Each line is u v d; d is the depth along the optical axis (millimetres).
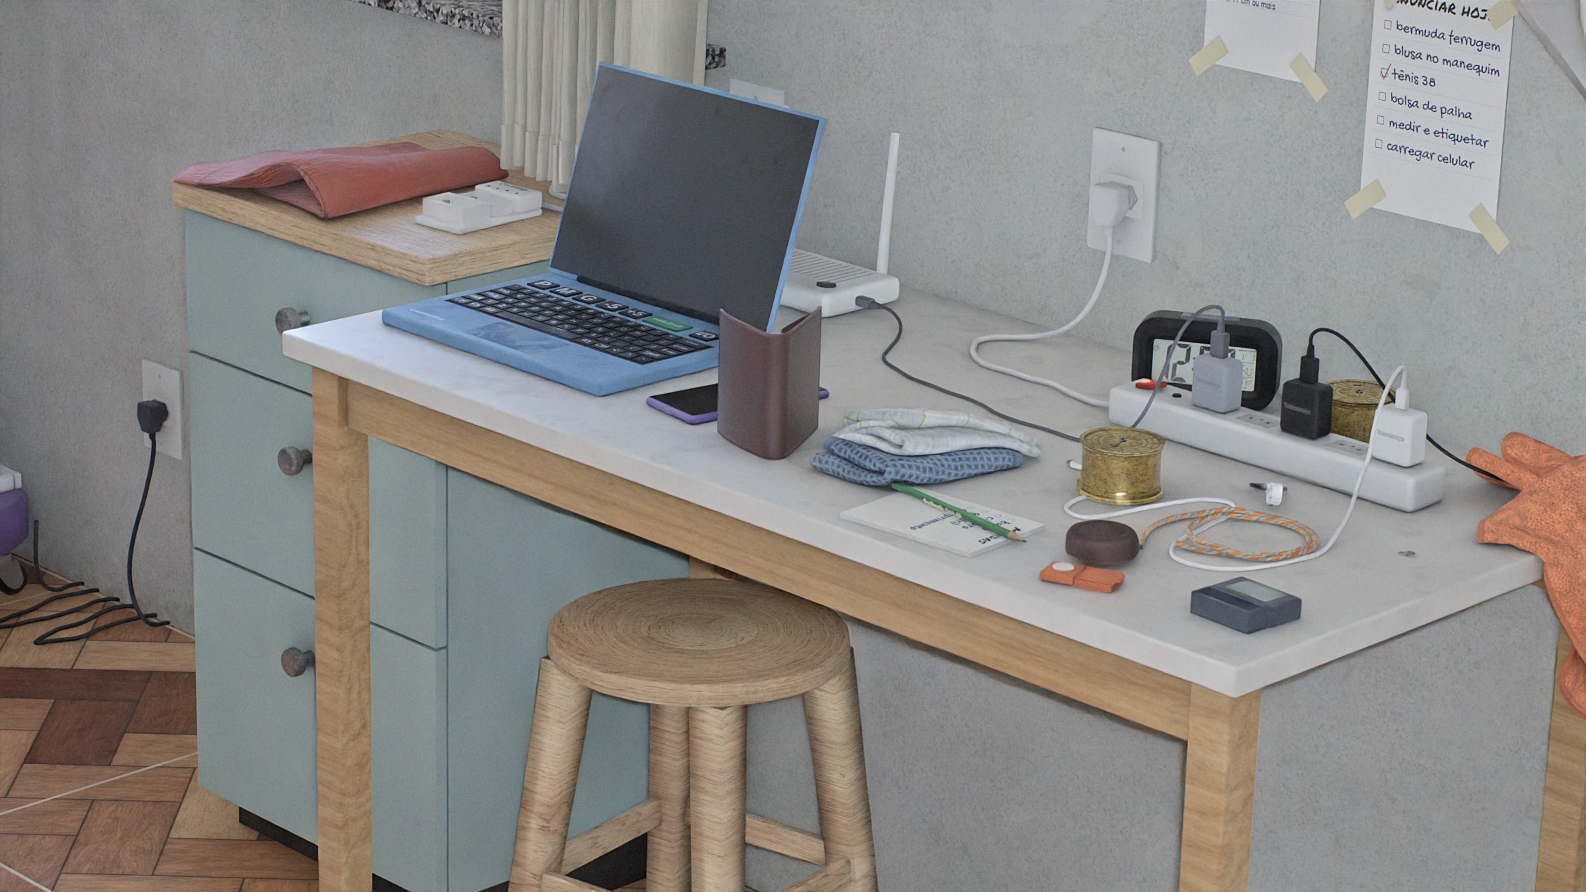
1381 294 3415
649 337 3574
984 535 3092
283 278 3978
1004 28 3681
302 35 4495
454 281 3811
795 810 4135
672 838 3918
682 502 3297
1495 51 3270
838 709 3722
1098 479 3187
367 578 3695
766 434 3273
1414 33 3328
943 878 3987
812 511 3151
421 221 3898
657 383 3489
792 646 3656
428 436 3539
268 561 4102
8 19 4945
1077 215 3662
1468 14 3283
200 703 4254
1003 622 3042
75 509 5066
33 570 5138
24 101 4956
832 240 3914
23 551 5183
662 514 3319
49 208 4965
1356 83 3388
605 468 3313
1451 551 3096
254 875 4211
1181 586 2999
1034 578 3007
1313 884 3616
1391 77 3356
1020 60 3675
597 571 4057
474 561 3924
